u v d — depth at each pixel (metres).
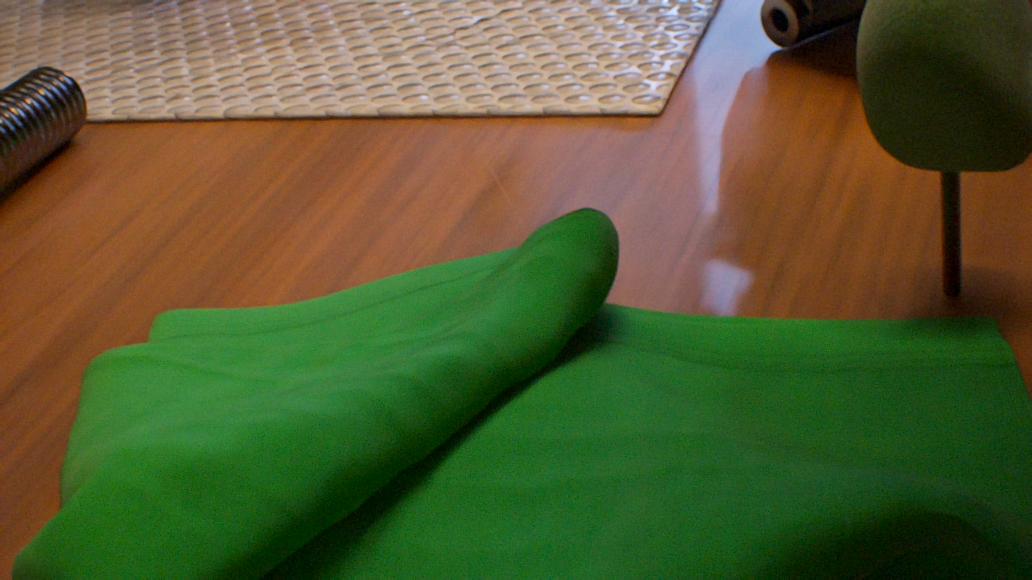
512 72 0.600
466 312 0.404
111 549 0.318
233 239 0.513
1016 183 0.487
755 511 0.312
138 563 0.317
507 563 0.333
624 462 0.342
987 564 0.307
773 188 0.502
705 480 0.327
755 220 0.485
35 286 0.500
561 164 0.533
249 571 0.327
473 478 0.355
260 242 0.509
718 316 0.435
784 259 0.462
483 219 0.505
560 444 0.355
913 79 0.392
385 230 0.506
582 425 0.359
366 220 0.513
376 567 0.343
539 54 0.612
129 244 0.518
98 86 0.640
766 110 0.553
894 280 0.445
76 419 0.401
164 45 0.679
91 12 0.726
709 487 0.324
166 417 0.368
